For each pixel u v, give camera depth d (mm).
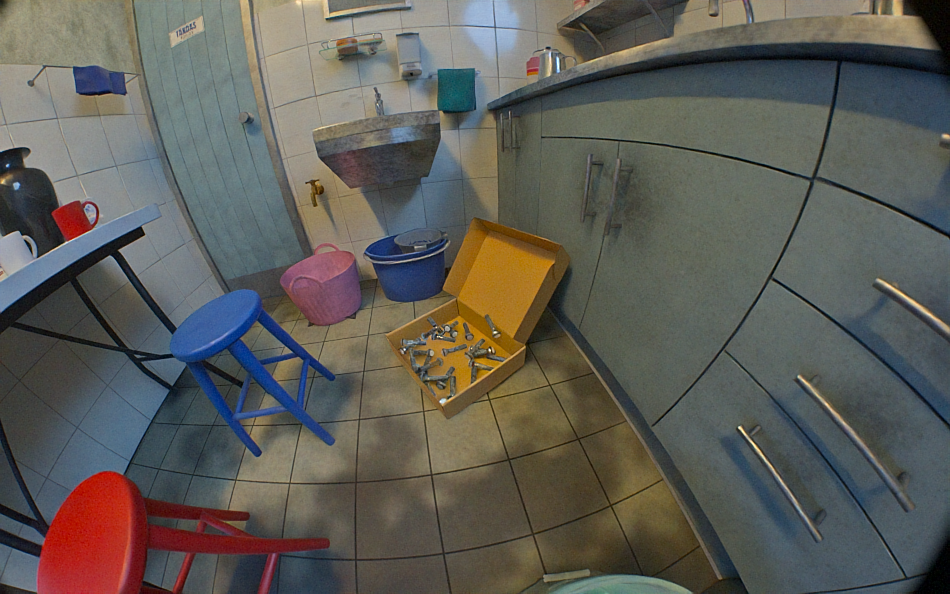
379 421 683
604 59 308
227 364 885
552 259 714
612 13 529
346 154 720
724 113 188
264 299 1329
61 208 188
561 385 739
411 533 427
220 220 990
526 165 843
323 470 550
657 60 224
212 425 631
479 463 566
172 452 515
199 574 249
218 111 694
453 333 914
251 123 777
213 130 735
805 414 140
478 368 815
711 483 266
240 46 554
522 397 721
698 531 302
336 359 902
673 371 382
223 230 1024
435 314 956
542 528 414
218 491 450
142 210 369
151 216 400
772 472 149
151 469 442
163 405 670
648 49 221
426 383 765
